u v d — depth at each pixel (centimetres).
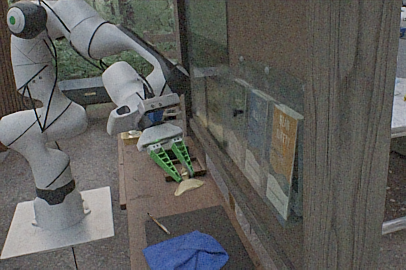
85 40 95.9
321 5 54.1
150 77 94.9
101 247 251.2
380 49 52.8
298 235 80.5
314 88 58.6
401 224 229.4
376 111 55.4
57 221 116.3
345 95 53.0
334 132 54.6
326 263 61.7
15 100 477.0
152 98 78.8
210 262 100.2
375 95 54.6
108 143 431.3
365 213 59.9
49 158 112.3
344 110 53.6
